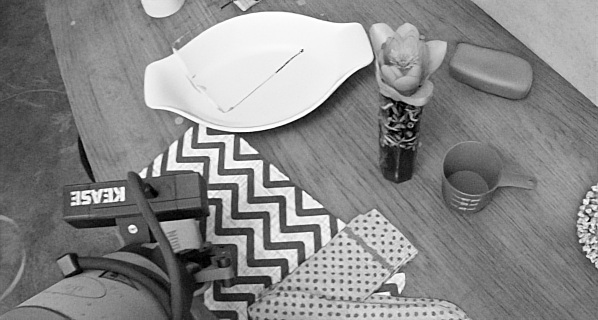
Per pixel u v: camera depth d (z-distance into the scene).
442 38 0.707
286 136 0.588
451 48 0.695
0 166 1.260
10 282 1.016
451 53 0.689
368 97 0.634
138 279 0.259
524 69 0.636
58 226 1.163
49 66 1.558
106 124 0.577
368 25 0.719
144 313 0.238
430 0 0.758
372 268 0.470
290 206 0.524
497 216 0.526
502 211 0.530
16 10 1.739
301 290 0.443
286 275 0.468
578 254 0.492
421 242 0.504
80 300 0.199
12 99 1.442
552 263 0.486
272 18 0.668
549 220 0.522
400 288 0.466
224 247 0.428
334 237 0.493
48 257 1.093
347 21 0.723
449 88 0.648
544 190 0.548
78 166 1.307
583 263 0.485
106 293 0.223
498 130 0.605
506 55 0.651
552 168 0.569
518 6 0.690
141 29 0.693
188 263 0.377
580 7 0.599
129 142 0.563
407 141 0.497
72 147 1.349
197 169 0.546
